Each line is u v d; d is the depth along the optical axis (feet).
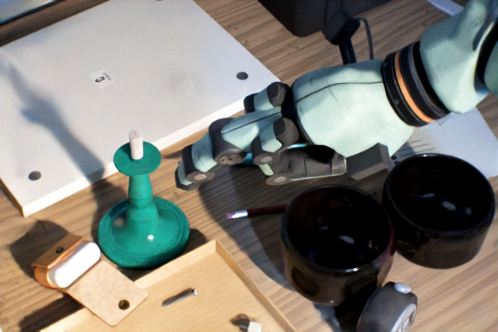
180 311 3.631
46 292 3.692
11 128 4.156
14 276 3.737
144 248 3.778
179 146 4.184
